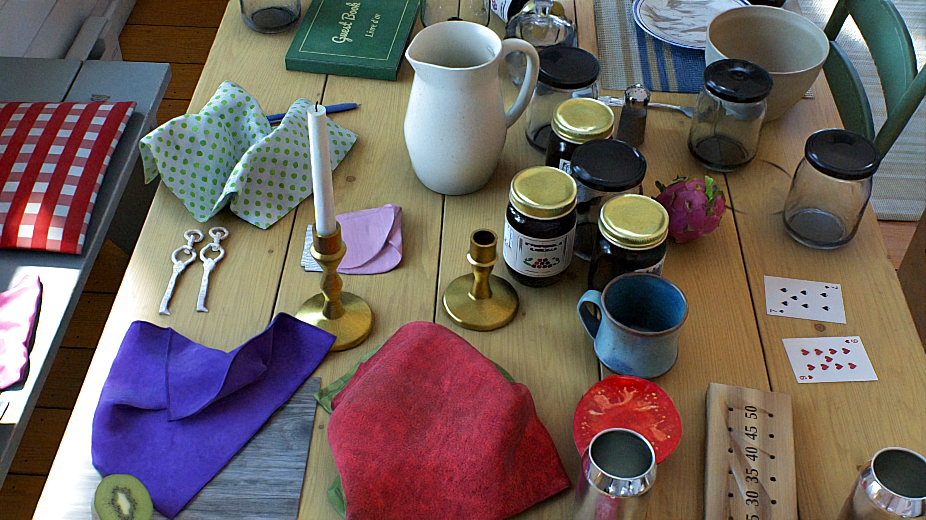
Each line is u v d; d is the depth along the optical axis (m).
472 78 1.211
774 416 1.070
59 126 1.846
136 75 2.046
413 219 1.301
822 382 1.129
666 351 1.092
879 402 1.112
